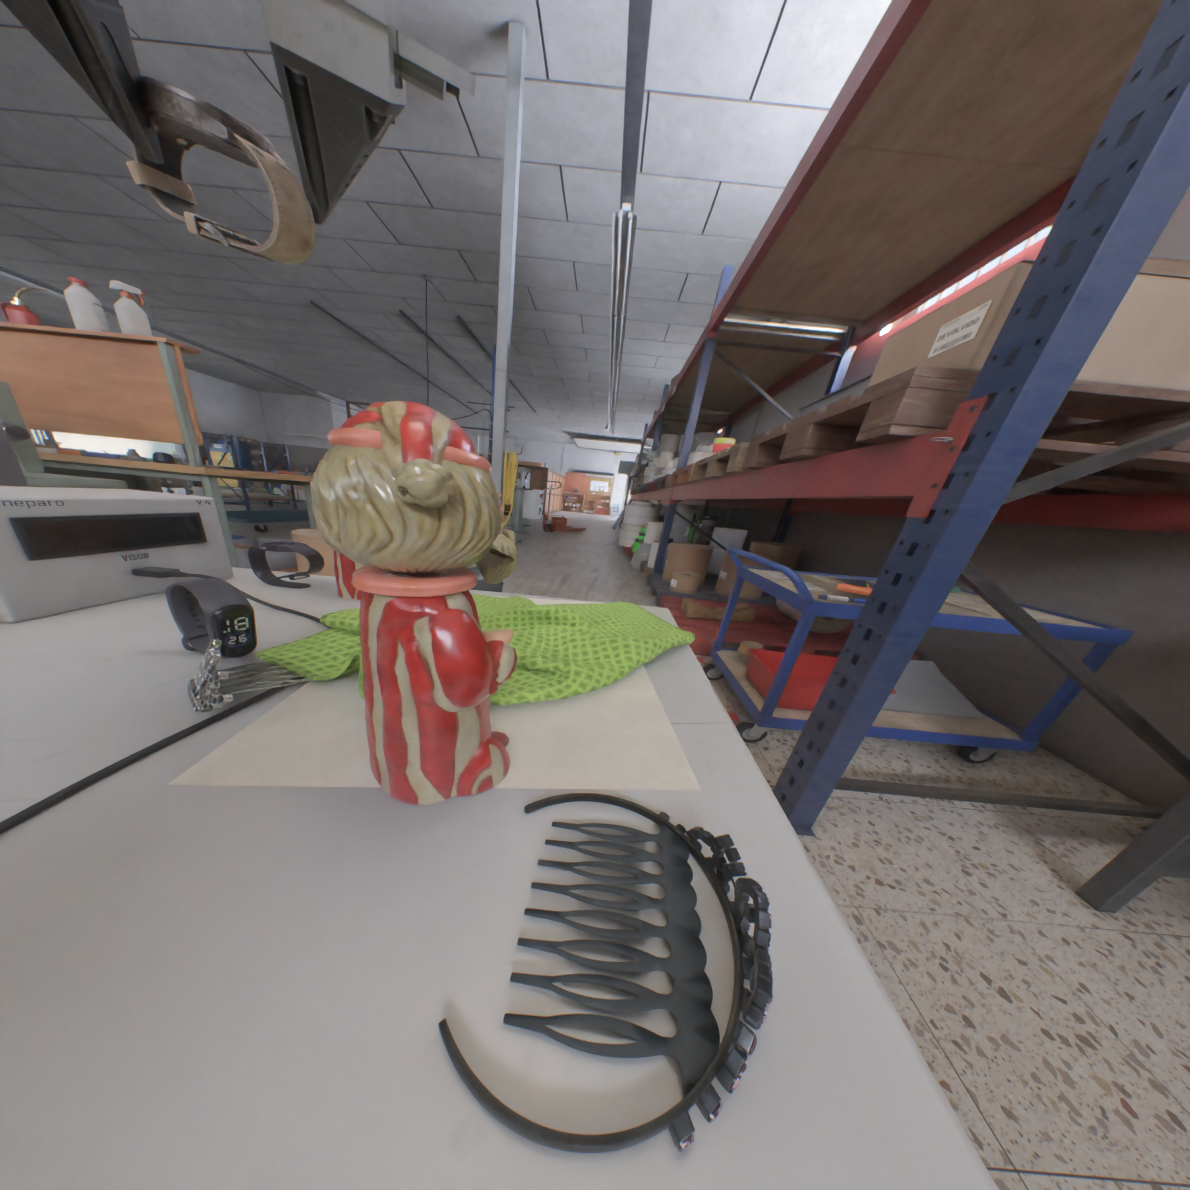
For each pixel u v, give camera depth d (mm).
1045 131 1291
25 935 92
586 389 8576
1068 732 1280
